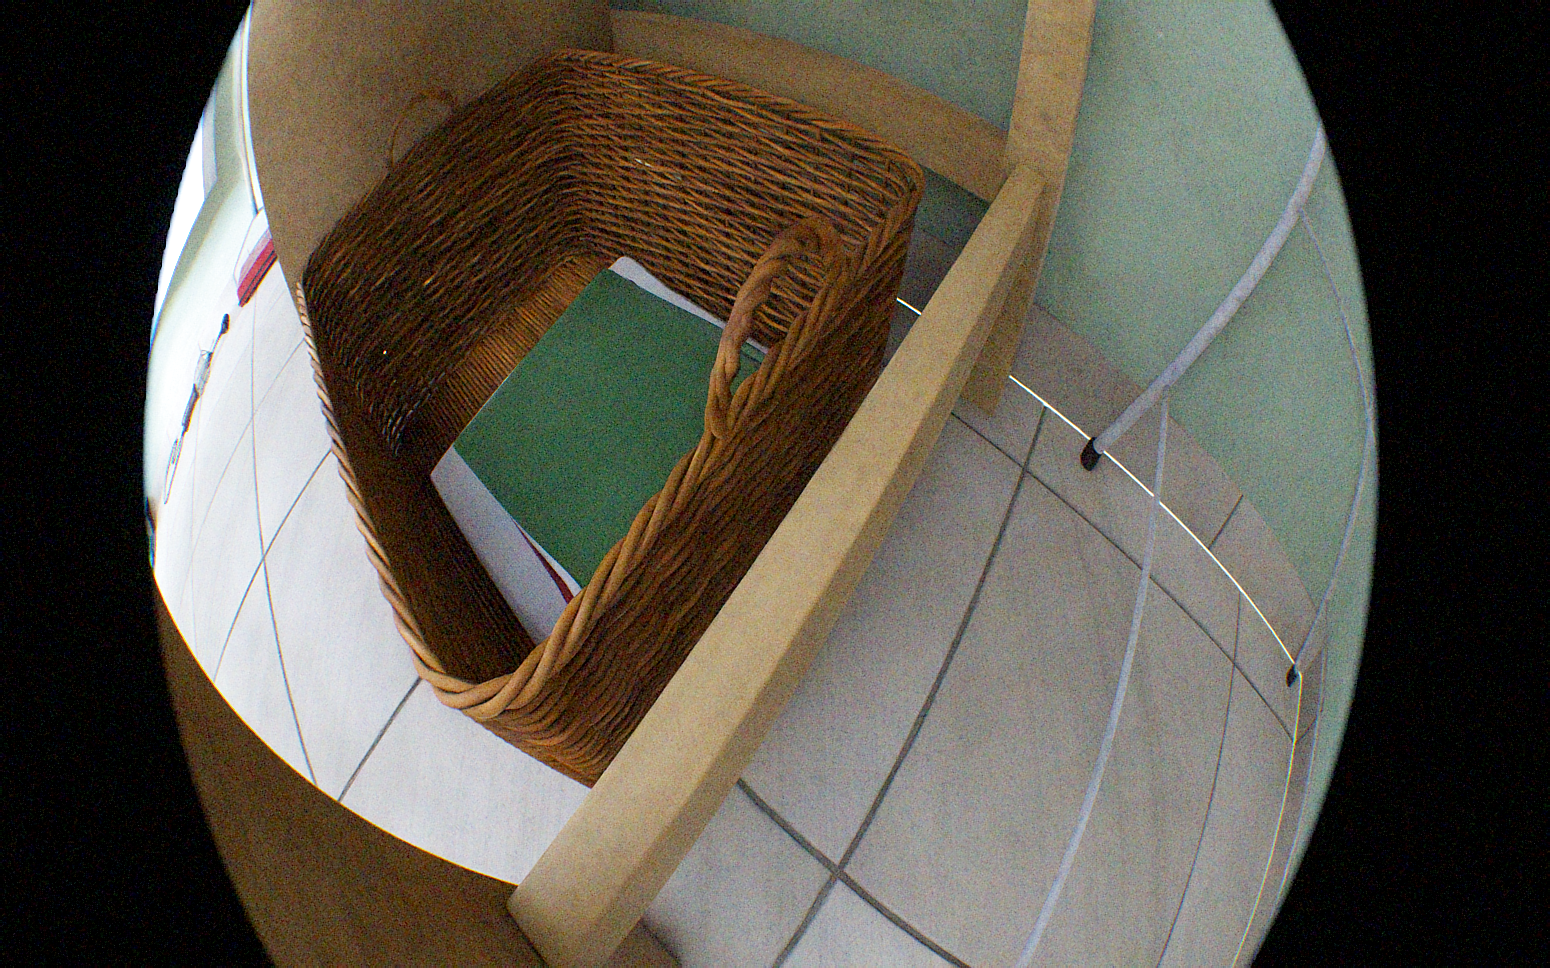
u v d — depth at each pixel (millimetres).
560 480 360
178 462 500
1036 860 297
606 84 462
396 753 331
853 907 297
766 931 290
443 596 276
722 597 301
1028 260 385
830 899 300
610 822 143
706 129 415
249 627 357
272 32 153
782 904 300
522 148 504
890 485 208
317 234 345
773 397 235
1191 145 257
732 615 178
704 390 398
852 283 252
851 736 357
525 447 375
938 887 298
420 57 370
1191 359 322
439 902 87
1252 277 235
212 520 427
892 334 555
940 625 396
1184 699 336
